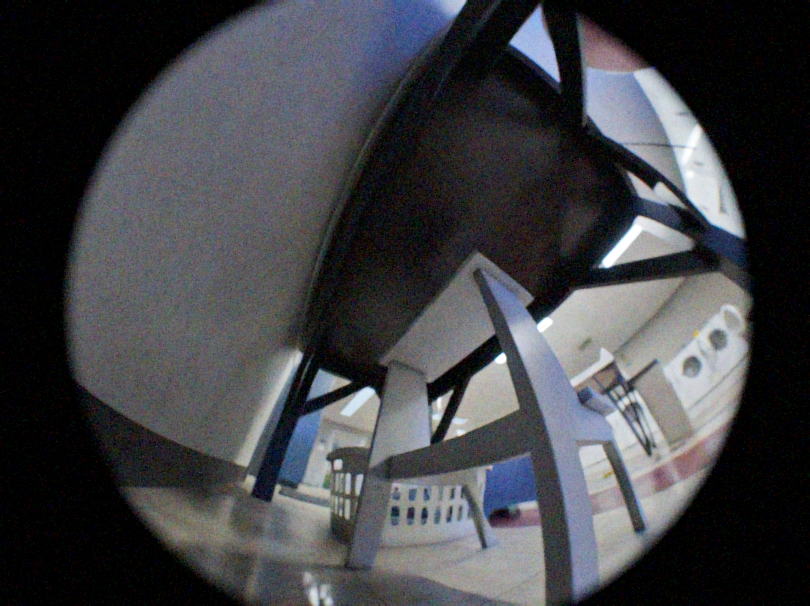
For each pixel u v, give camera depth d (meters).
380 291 0.867
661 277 0.320
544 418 0.116
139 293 0.092
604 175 0.458
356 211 0.577
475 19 0.091
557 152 0.459
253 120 0.129
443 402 4.656
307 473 4.425
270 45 0.062
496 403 4.676
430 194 0.612
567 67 0.160
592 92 0.851
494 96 0.382
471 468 0.184
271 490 0.482
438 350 0.496
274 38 0.057
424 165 0.553
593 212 0.559
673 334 2.004
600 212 0.552
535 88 0.323
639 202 0.373
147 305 0.106
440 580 0.116
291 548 0.153
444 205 0.632
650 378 0.942
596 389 1.302
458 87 0.379
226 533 0.105
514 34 0.132
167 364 0.153
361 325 1.002
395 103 0.434
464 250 0.729
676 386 1.333
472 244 0.711
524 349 0.186
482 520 0.289
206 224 0.160
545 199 0.572
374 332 1.027
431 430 1.084
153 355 0.124
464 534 0.362
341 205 0.652
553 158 0.476
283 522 0.279
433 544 0.303
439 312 0.421
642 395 0.956
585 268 0.646
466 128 0.465
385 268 0.797
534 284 0.793
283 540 0.173
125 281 0.071
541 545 0.171
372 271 0.808
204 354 0.246
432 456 0.247
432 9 0.133
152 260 0.099
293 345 1.039
